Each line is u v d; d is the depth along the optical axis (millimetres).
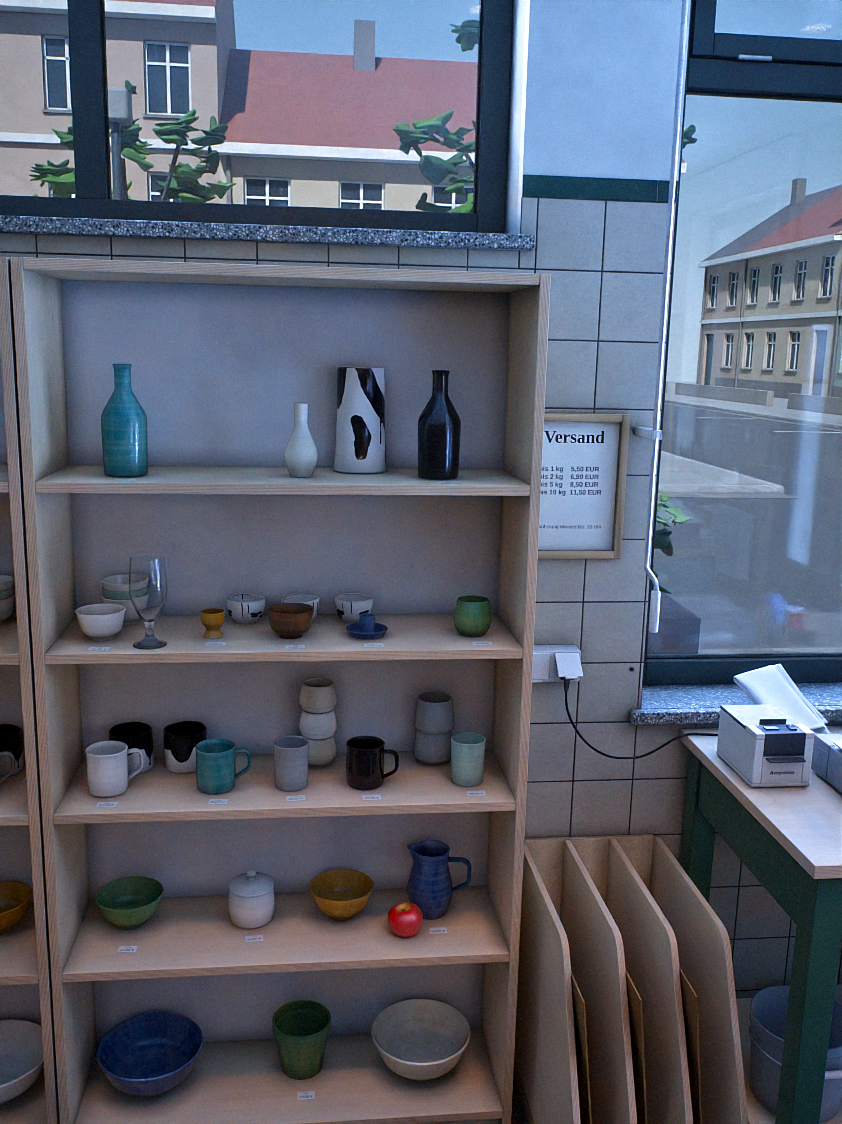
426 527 2317
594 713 2469
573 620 2414
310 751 2297
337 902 2285
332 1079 2401
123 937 2261
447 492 2008
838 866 1841
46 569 2004
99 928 2294
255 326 2184
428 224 2355
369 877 2393
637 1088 2085
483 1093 2367
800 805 2083
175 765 2261
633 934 2339
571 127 2184
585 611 2413
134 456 2001
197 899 2423
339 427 2155
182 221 2294
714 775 2287
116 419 1976
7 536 2216
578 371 2294
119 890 2356
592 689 2455
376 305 2204
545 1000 2223
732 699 2561
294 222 2321
